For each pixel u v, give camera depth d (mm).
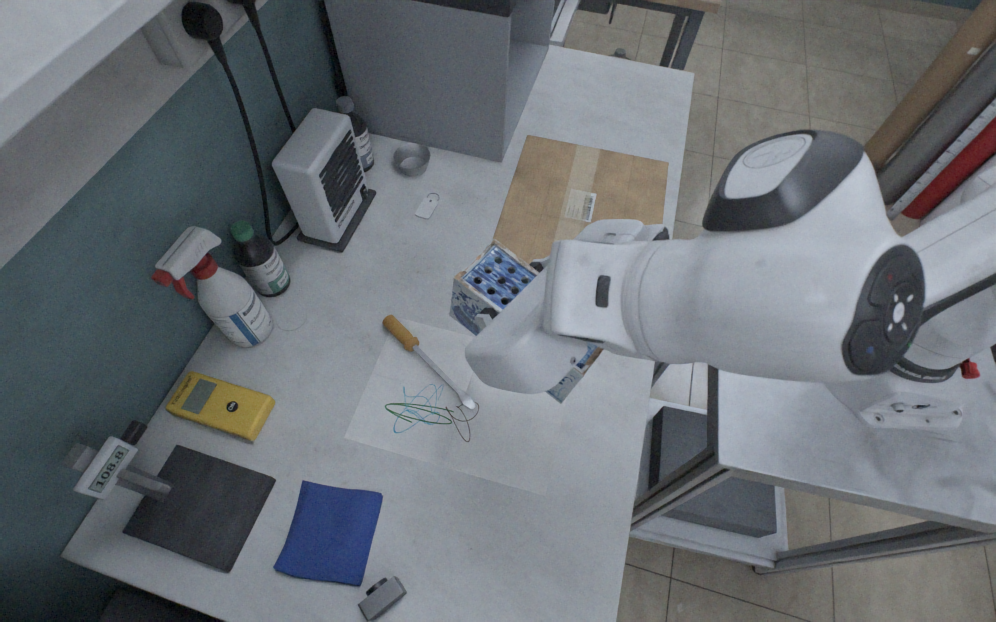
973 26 1692
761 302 273
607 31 2891
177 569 648
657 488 1050
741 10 3044
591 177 1023
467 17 808
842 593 1433
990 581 1453
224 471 694
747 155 346
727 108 2553
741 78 2687
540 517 690
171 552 658
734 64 2752
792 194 295
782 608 1412
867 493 748
